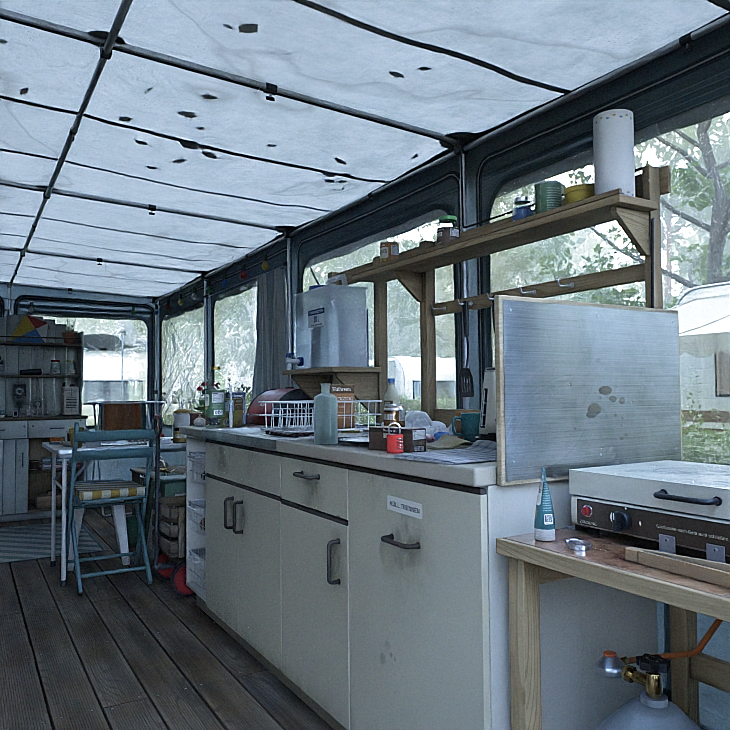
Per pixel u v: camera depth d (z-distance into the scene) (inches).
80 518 153.29
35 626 115.14
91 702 86.58
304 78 78.98
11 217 140.80
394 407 81.71
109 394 611.22
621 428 60.62
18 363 228.23
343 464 72.29
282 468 86.10
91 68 77.82
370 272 101.49
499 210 1467.94
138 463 247.26
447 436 75.48
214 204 128.28
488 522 53.35
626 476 50.02
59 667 97.76
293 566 82.87
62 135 96.30
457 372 99.11
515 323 54.52
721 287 266.51
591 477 52.77
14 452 210.42
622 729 49.16
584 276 74.64
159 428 134.07
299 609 81.25
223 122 90.58
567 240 976.46
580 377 58.16
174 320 913.88
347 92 82.33
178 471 191.82
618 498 50.57
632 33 66.48
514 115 87.40
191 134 94.20
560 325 57.15
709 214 1348.00
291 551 83.43
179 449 151.24
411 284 98.47
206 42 71.36
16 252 178.67
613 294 501.99
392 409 81.61
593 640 58.86
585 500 53.23
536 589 51.69
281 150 98.97
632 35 66.82
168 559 141.00
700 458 162.87
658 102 70.71
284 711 83.66
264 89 79.90
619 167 65.21
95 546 174.46
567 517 57.80
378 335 110.07
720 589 38.34
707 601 37.31
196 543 125.90
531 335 55.38
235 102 85.28
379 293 110.21
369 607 67.31
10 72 78.47
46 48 73.87
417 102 83.91
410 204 110.19
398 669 62.72
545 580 52.85
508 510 54.41
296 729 79.17
